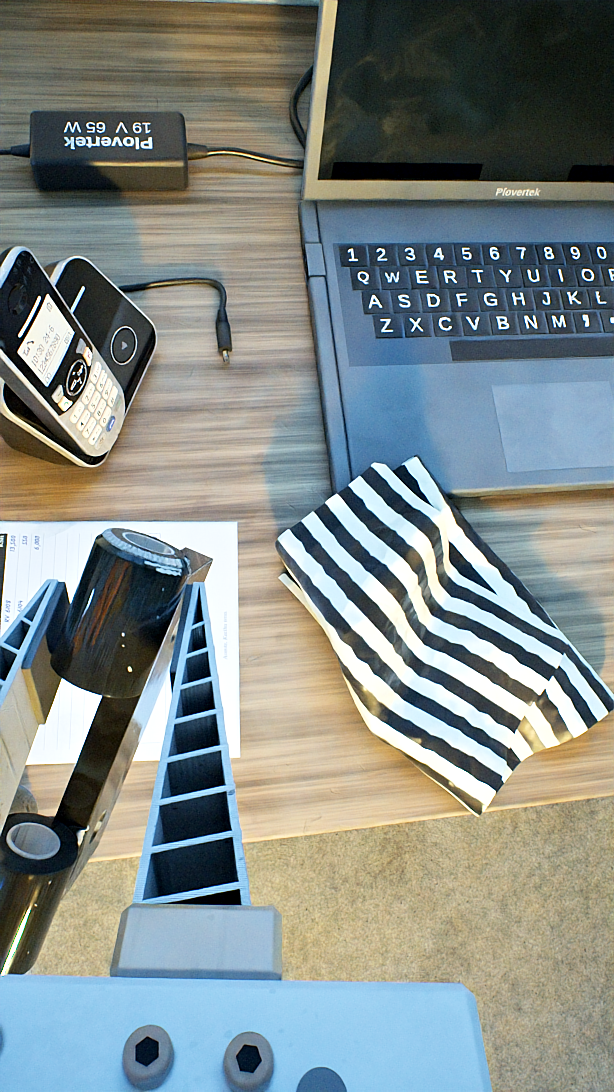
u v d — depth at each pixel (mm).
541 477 474
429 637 438
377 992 89
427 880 1118
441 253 512
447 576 453
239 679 432
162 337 487
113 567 161
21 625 173
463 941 1101
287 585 447
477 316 501
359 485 443
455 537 463
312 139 469
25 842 190
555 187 522
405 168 493
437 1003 88
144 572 161
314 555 428
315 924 1083
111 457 460
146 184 508
